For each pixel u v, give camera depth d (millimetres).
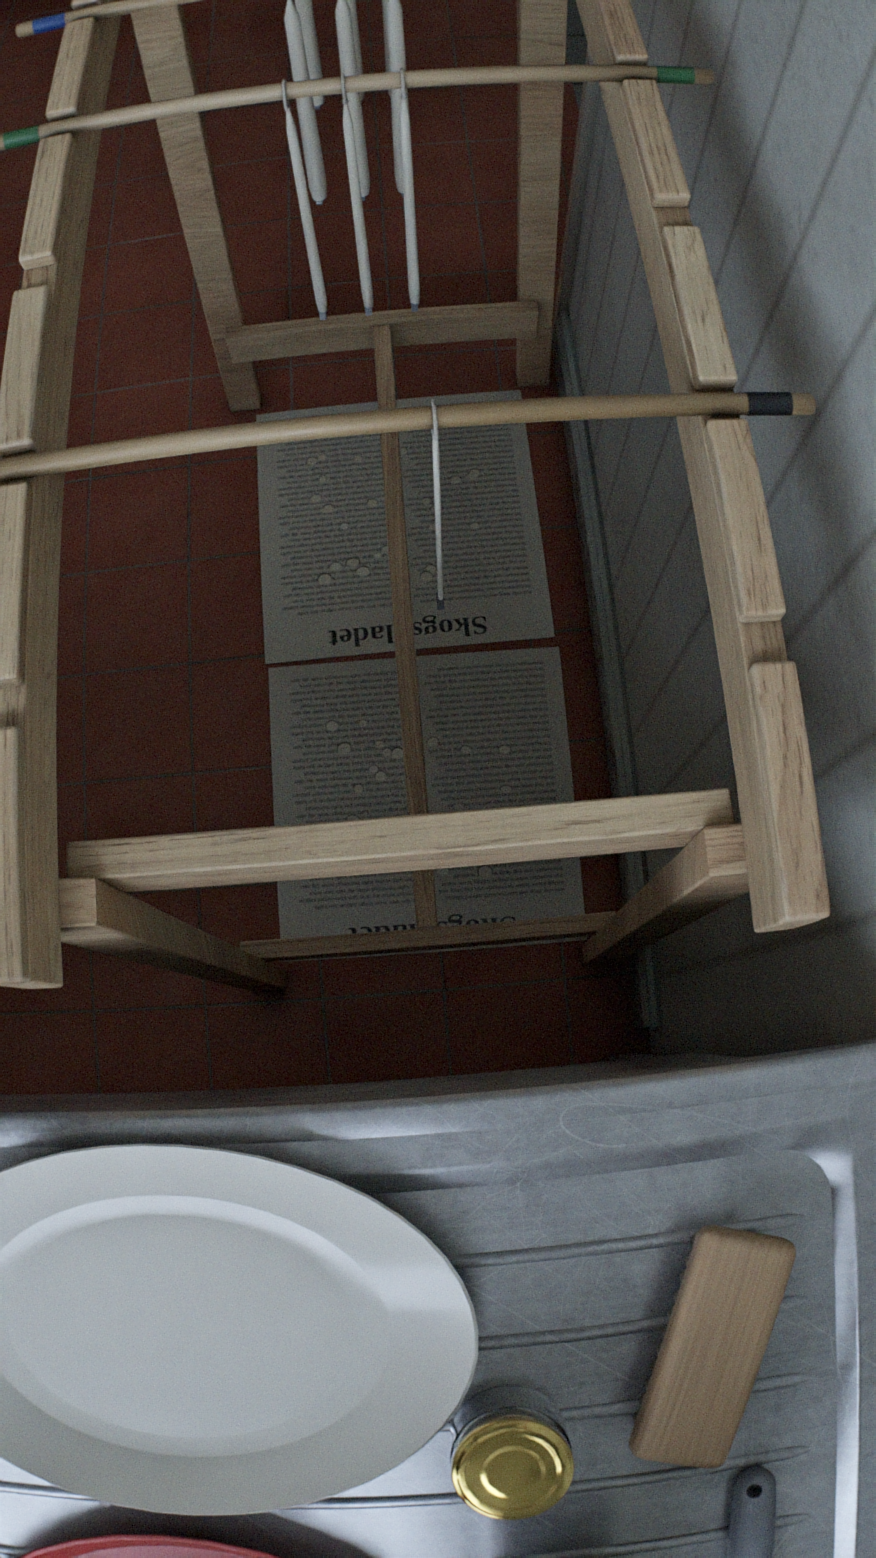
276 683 1499
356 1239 512
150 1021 1410
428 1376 493
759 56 584
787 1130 533
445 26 1766
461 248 1645
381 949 1211
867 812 616
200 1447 495
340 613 1518
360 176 841
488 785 1469
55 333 577
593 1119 536
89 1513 495
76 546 1544
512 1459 448
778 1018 822
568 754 1477
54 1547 465
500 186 1674
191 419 1584
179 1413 500
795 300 623
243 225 1661
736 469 532
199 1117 535
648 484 1131
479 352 1603
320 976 1422
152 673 1504
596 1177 536
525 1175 534
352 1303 514
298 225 1659
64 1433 491
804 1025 757
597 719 1488
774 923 508
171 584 1530
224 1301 513
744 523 526
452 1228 531
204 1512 468
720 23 639
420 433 1574
